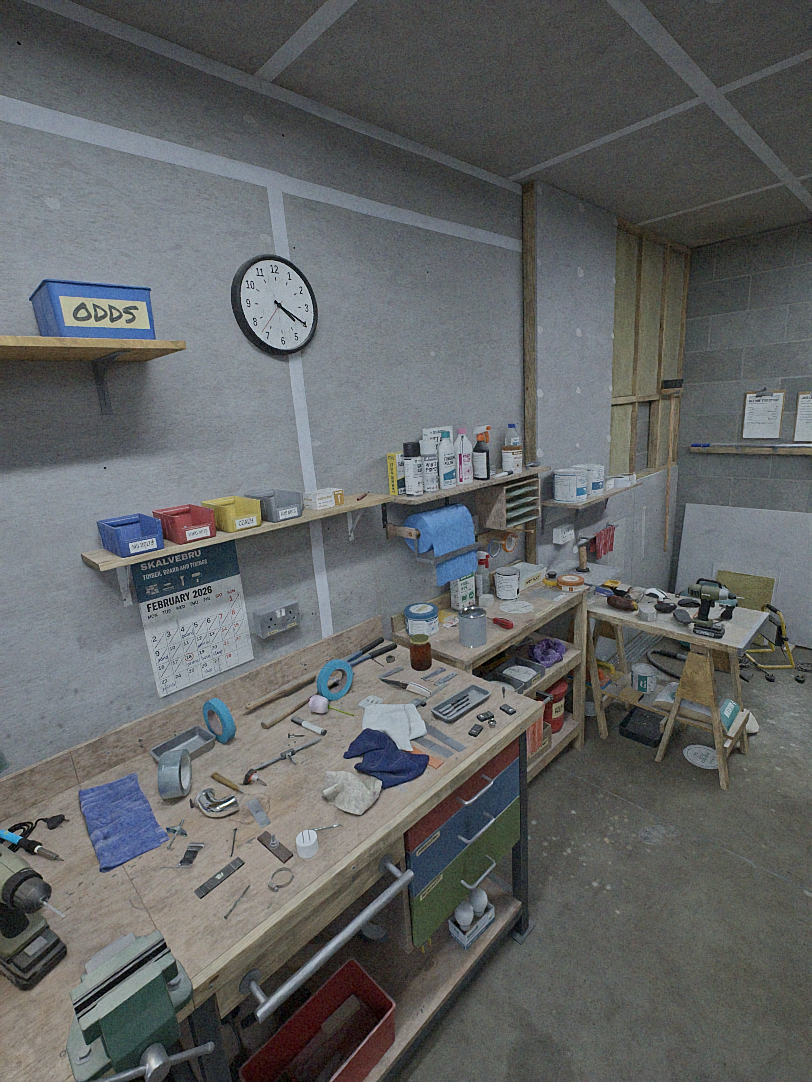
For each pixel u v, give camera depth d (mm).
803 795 2304
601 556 3088
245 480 1592
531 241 2355
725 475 3787
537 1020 1546
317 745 1449
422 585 2230
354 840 1124
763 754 2572
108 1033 702
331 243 1689
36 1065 766
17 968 873
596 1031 1510
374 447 1935
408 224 1903
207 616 1562
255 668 1701
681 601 2570
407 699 1642
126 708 1438
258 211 1505
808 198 2766
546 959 1711
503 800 1538
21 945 891
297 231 1599
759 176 2419
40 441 1217
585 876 1993
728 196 2654
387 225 1836
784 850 2044
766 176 2425
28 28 1104
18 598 1229
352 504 1697
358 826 1160
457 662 1886
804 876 1932
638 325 3211
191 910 990
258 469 1617
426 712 1567
